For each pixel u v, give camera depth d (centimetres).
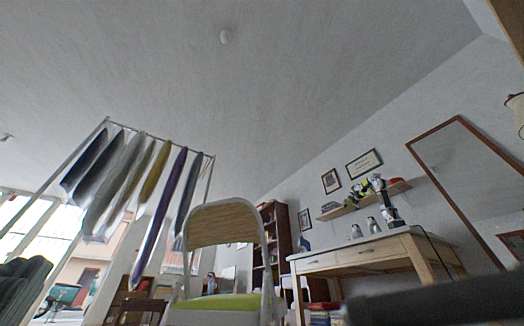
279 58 181.4
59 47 177.4
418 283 142.3
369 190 186.6
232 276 356.2
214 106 226.7
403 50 173.7
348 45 171.3
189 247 86.1
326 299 192.3
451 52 174.3
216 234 81.7
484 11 136.0
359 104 220.6
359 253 127.1
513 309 16.0
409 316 19.4
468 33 162.1
